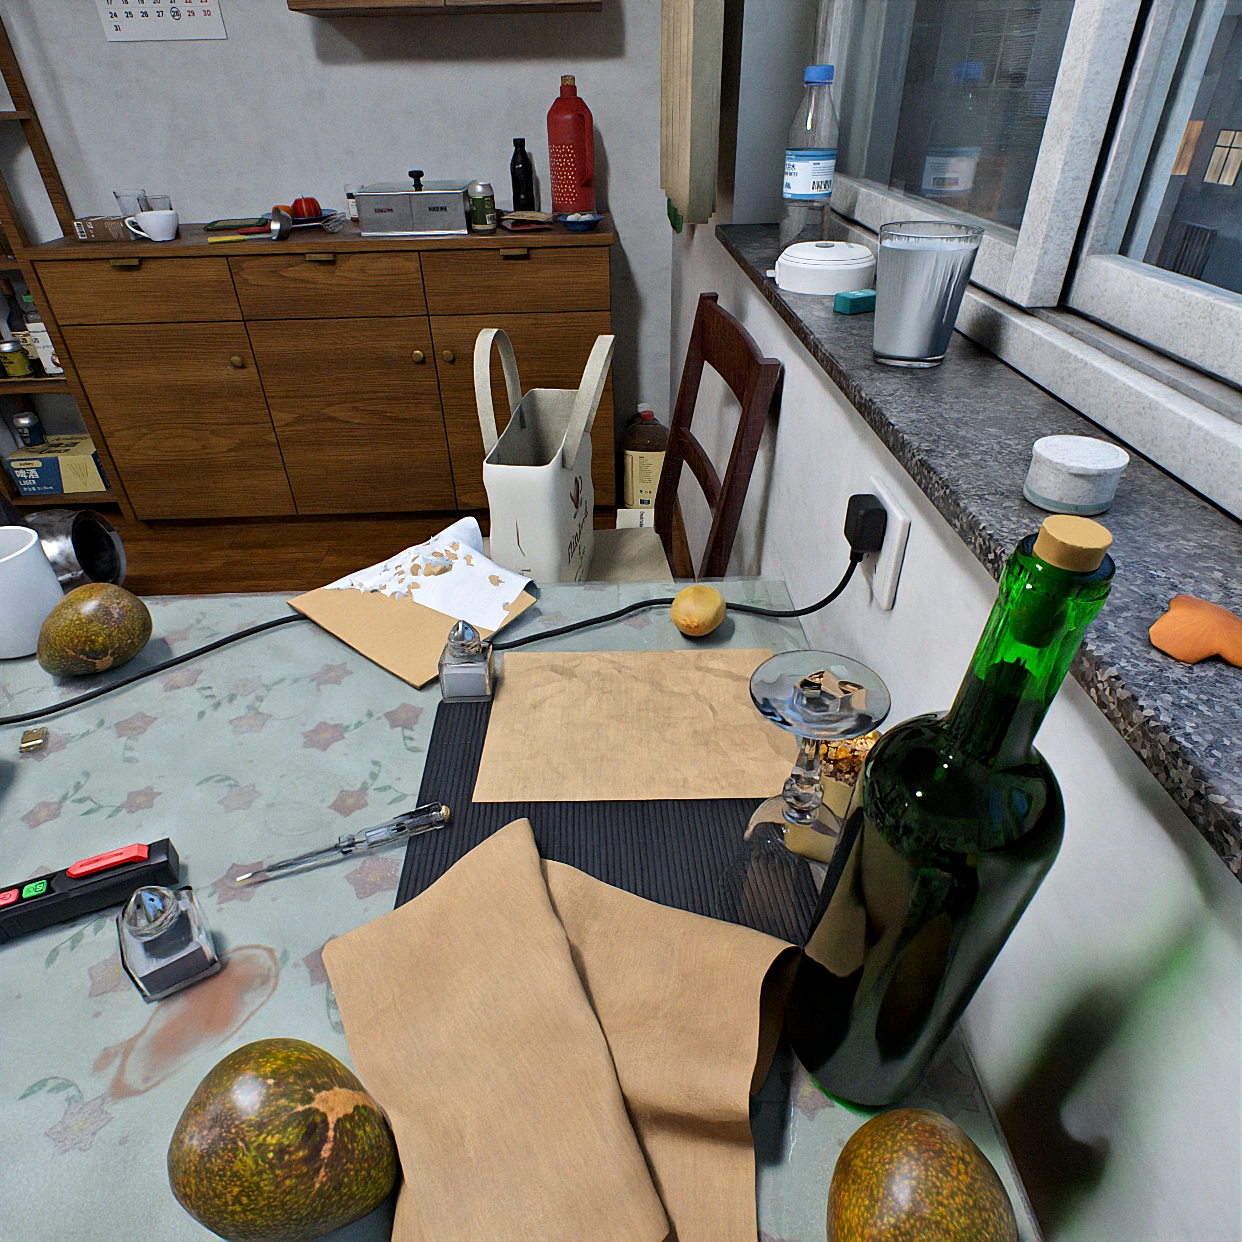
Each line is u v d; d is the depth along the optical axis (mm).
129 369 2212
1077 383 570
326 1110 330
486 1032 399
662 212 2403
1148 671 323
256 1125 313
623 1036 392
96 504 2741
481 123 2259
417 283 2109
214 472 2392
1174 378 501
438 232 2091
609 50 2173
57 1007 447
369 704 662
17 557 681
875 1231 296
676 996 416
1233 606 360
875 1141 318
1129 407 515
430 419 2320
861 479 718
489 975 417
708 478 1244
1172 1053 337
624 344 2621
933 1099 398
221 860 531
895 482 635
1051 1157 435
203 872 523
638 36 2157
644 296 2538
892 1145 312
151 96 2198
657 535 1530
